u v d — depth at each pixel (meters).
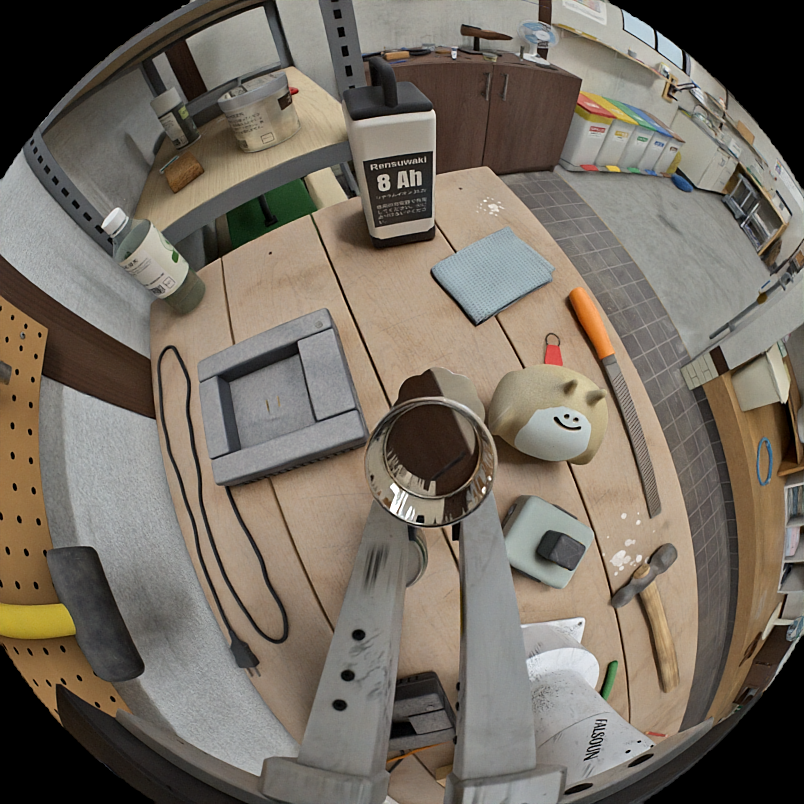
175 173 0.351
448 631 0.300
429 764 0.244
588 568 0.303
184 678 0.200
